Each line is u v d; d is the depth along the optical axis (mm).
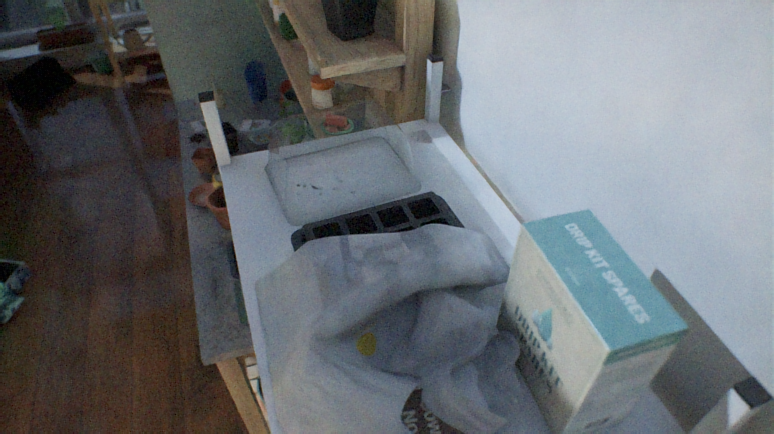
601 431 500
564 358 444
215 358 1208
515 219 731
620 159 535
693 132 438
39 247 2625
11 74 4026
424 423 497
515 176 757
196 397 2013
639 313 399
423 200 687
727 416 416
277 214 737
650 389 534
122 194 2951
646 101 480
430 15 828
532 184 717
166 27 2205
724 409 418
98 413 1952
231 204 753
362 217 663
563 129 617
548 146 656
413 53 864
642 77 478
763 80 366
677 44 430
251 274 652
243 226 718
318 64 830
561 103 608
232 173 809
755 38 363
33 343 2185
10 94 3869
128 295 2394
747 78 377
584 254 447
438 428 493
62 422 1920
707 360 483
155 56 4333
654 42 453
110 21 3993
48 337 2210
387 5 1011
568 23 559
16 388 2021
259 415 1470
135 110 3661
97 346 2181
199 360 2139
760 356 424
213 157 1706
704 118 423
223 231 1515
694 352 497
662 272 515
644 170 505
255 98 2066
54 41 4053
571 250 450
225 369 1265
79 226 2747
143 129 3470
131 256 2583
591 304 406
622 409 477
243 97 2109
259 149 1830
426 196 687
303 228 641
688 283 485
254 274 652
